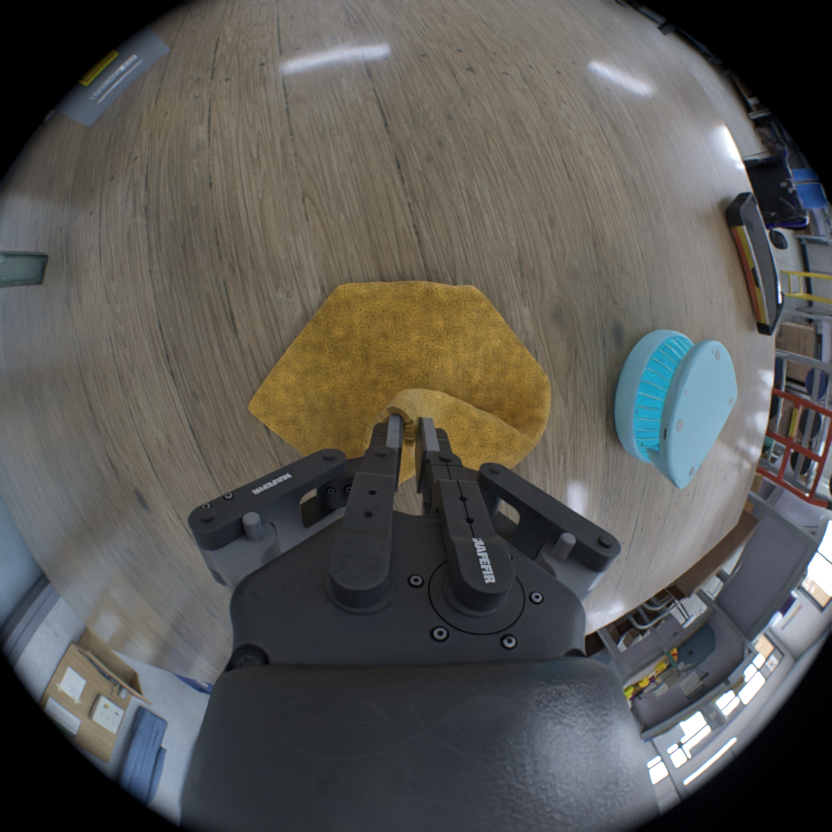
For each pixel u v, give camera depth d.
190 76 0.091
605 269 0.204
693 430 0.172
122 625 0.307
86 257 0.142
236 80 0.112
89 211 0.124
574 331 0.219
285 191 0.166
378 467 0.099
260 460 0.226
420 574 0.061
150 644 0.324
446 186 0.176
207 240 0.168
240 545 0.066
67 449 0.196
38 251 0.110
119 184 0.125
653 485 0.285
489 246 0.193
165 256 0.165
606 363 0.230
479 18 0.097
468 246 0.193
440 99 0.147
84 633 0.482
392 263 0.192
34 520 0.217
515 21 0.095
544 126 0.158
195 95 0.107
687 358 0.159
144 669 0.720
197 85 0.101
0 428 0.154
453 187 0.177
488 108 0.152
